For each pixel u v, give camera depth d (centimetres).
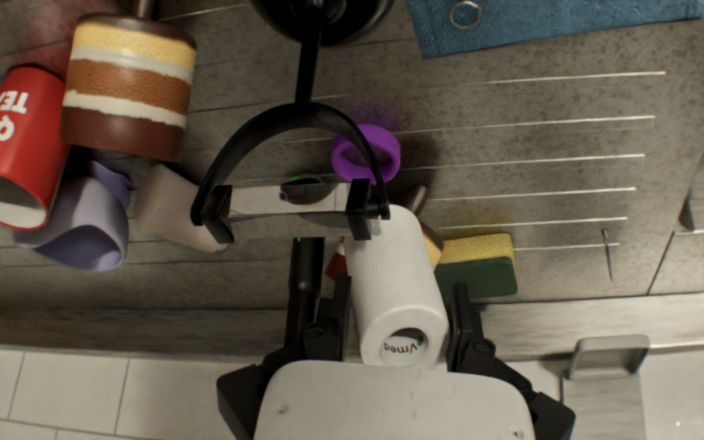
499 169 51.5
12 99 44.1
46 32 43.2
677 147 46.8
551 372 67.5
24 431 79.2
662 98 42.7
